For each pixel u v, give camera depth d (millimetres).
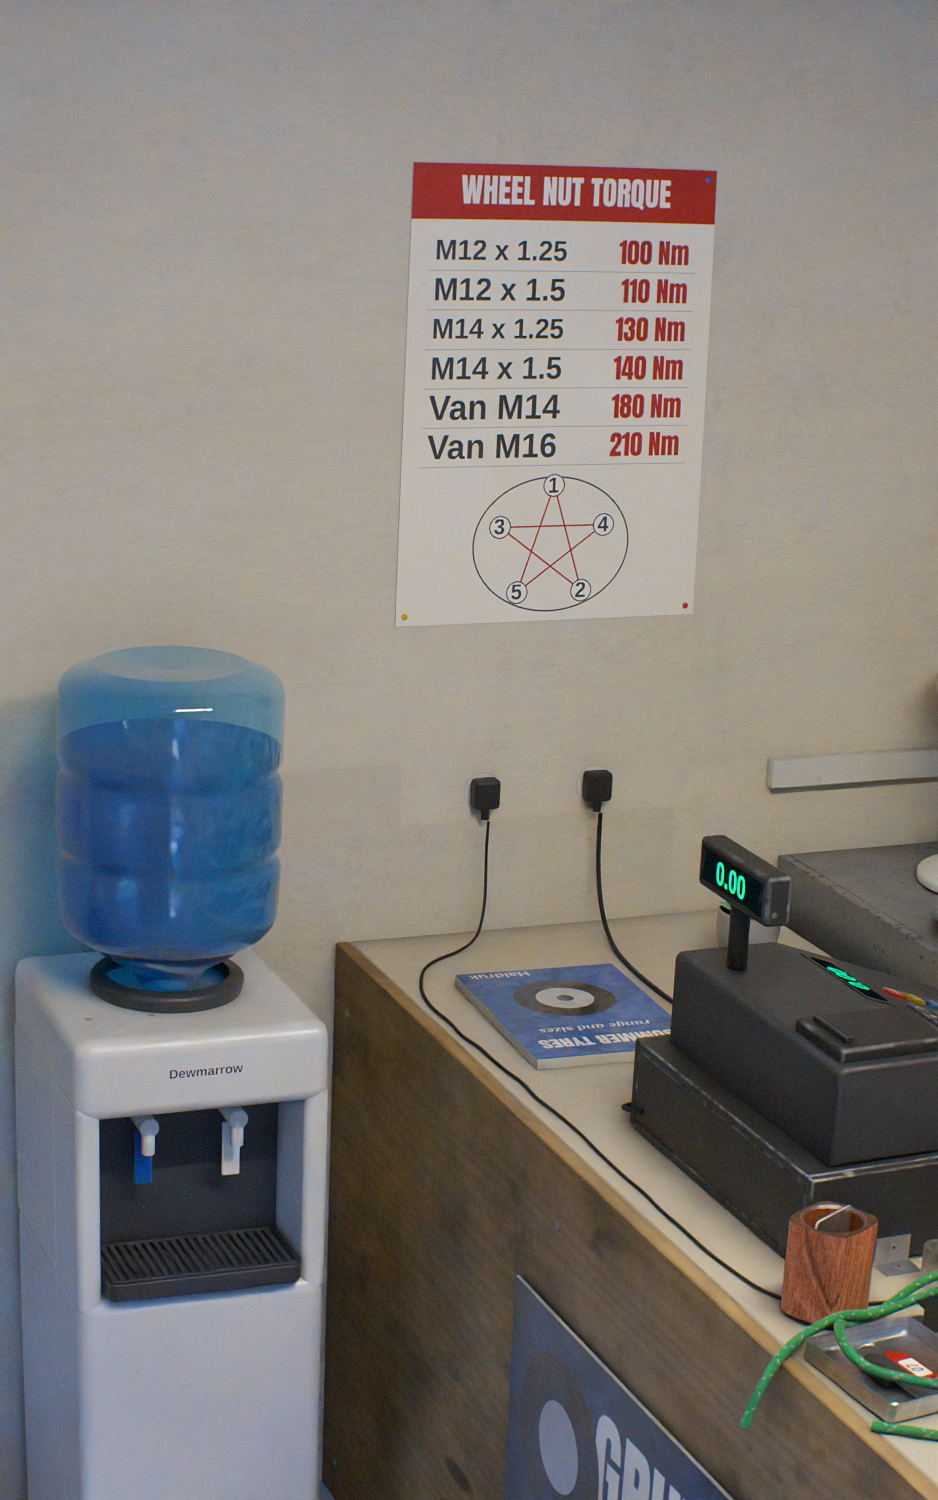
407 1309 3453
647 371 3580
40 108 3200
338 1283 3702
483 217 3441
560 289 3505
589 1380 2912
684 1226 2806
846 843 3883
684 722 3736
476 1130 3197
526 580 3592
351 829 3594
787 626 3757
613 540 3624
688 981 2972
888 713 3854
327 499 3465
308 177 3346
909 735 3876
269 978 3388
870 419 3724
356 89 3339
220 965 3406
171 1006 3250
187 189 3294
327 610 3504
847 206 3628
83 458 3334
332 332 3410
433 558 3536
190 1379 3302
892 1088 2700
